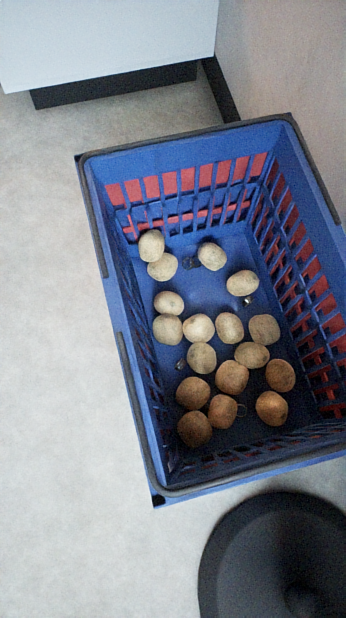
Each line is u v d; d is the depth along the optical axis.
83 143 1.119
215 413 0.658
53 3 0.898
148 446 0.466
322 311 0.639
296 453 0.472
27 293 0.978
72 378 0.915
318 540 0.786
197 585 0.792
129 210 0.690
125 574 0.796
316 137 0.713
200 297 0.766
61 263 1.004
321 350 0.648
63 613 0.774
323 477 0.857
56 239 1.025
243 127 0.619
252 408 0.703
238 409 0.702
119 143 1.121
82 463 0.859
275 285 0.735
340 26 0.586
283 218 0.667
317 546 0.781
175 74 1.161
